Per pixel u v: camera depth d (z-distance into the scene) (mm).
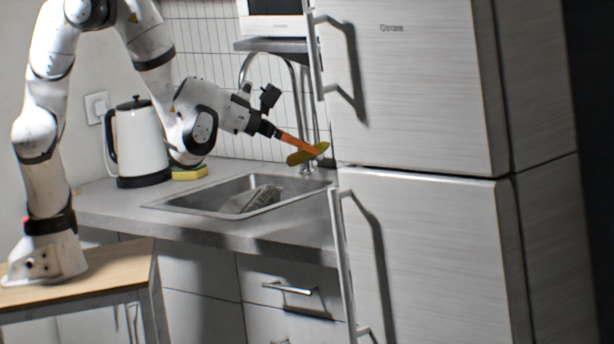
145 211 5221
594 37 2224
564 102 4003
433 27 3941
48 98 4613
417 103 4033
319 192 5074
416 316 4183
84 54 5758
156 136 5588
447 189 4010
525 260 3952
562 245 4013
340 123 4266
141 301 4467
